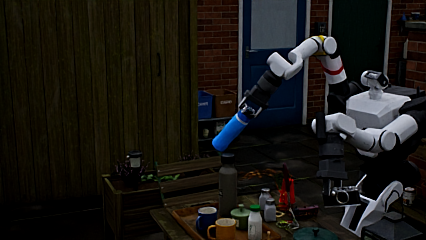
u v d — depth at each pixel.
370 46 7.563
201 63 6.660
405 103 2.296
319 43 2.464
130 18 4.394
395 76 7.835
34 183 4.440
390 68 7.773
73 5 4.244
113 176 3.524
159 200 3.298
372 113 2.335
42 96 4.318
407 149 2.432
